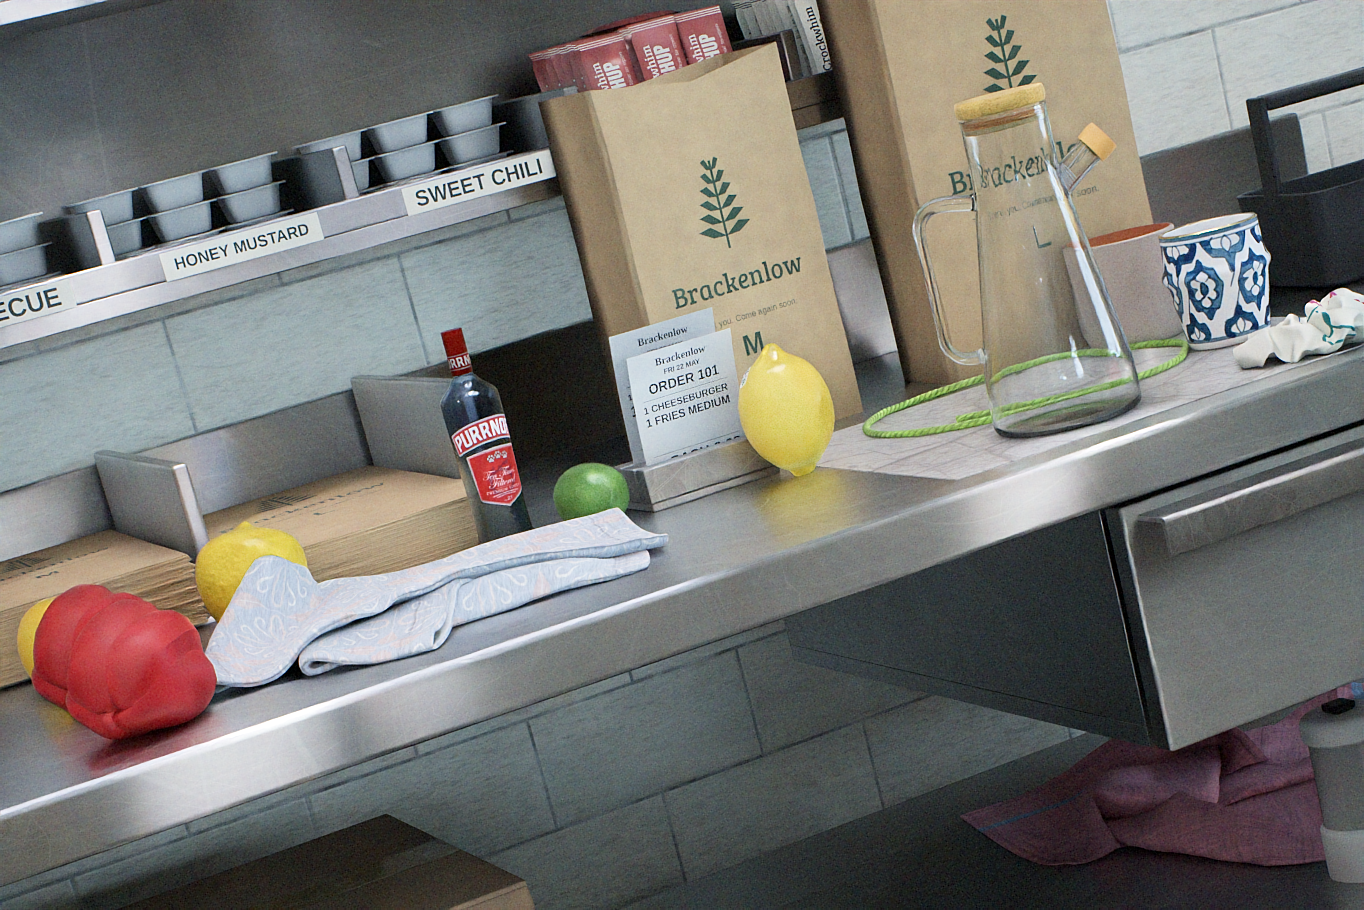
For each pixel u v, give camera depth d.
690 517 1.909
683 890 2.435
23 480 2.225
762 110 2.111
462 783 2.409
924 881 2.295
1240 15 2.616
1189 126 2.610
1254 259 2.019
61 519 2.202
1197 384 1.916
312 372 2.307
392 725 1.625
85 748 1.655
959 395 2.132
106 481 2.178
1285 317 2.106
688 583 1.691
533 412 2.347
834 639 2.295
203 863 2.326
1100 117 2.183
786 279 2.136
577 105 2.087
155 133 2.222
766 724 2.518
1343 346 1.918
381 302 2.322
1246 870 2.130
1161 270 2.125
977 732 2.607
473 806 2.416
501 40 2.325
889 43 2.117
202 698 1.647
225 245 2.060
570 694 2.438
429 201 2.117
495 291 2.361
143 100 2.214
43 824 1.551
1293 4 2.637
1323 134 2.670
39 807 1.549
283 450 2.266
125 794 1.567
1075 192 2.186
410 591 1.724
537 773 2.435
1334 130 2.675
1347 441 1.883
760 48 2.126
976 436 1.934
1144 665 1.855
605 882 2.475
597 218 2.120
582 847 2.462
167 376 2.260
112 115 2.206
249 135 2.252
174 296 2.050
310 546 1.924
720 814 2.512
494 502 1.917
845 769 2.556
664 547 1.823
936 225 2.153
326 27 2.265
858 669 2.271
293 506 2.146
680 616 1.688
